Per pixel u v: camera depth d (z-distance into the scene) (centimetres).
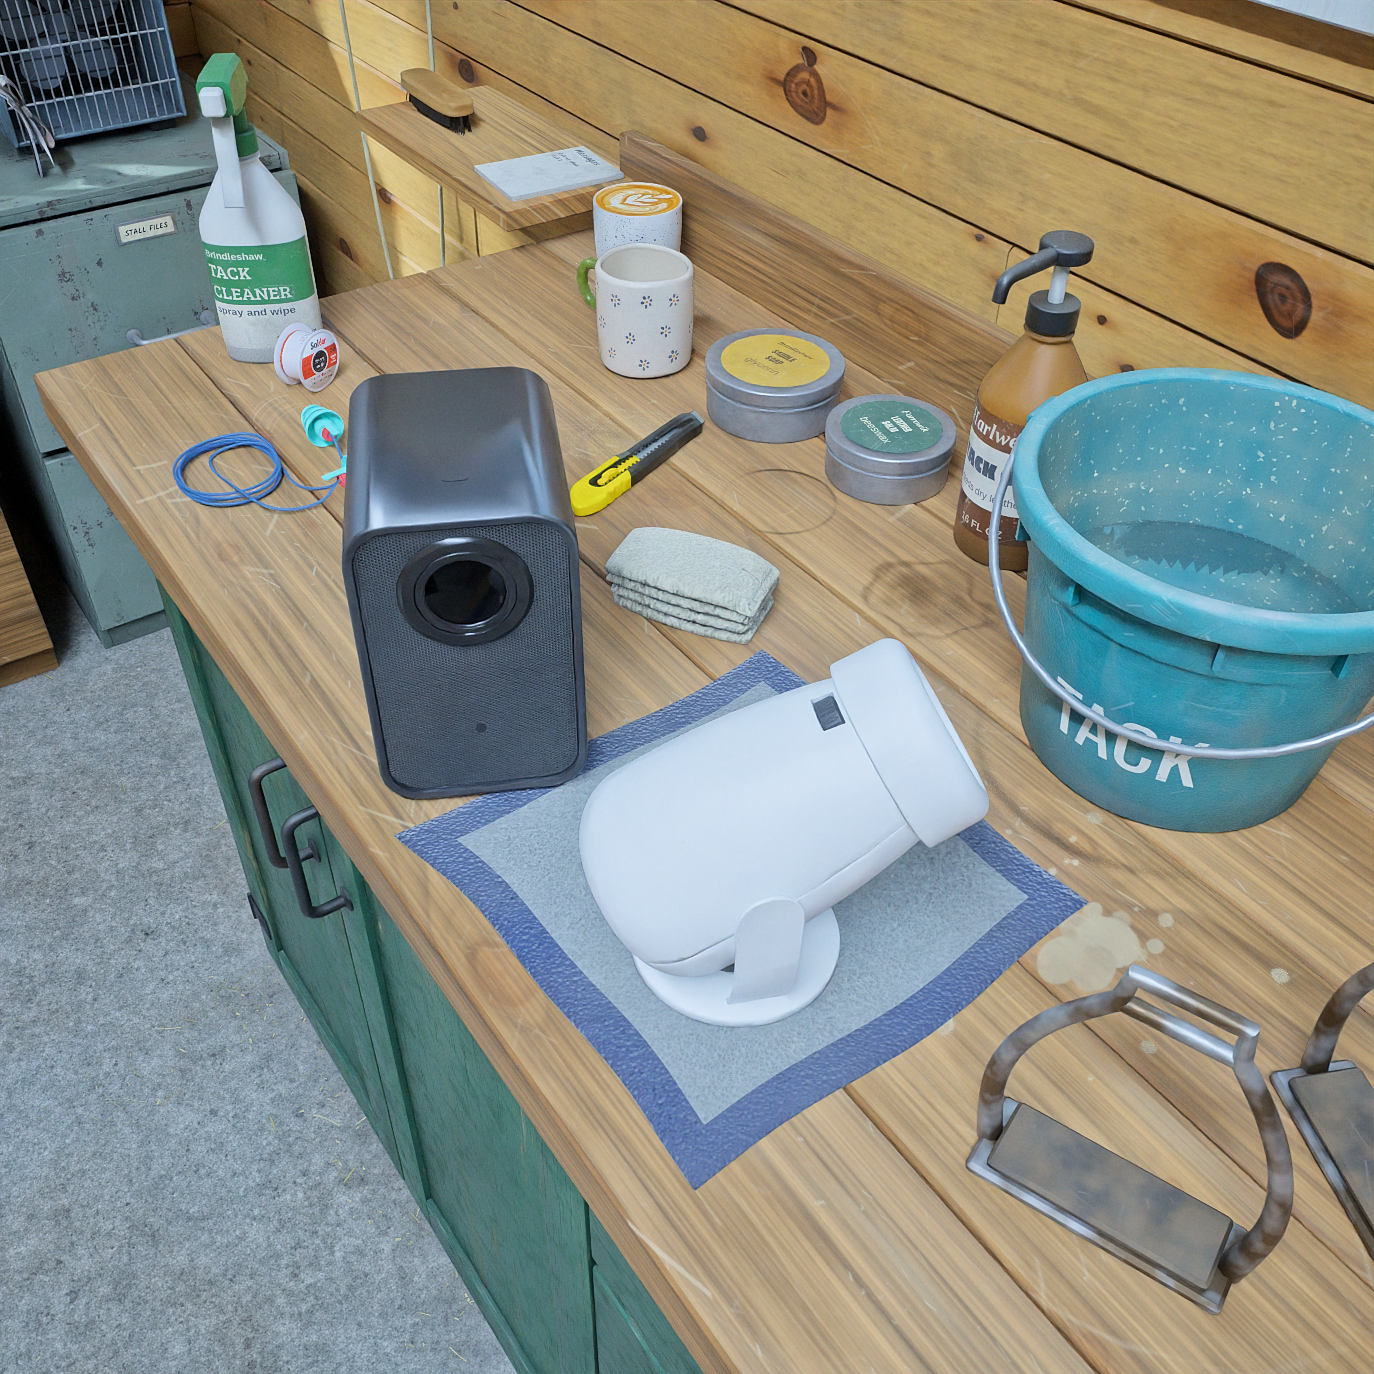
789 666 88.4
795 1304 57.2
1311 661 66.0
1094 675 72.8
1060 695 74.3
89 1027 171.2
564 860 75.4
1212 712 69.9
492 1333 143.7
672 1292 58.2
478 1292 132.4
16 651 211.2
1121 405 81.0
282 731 83.2
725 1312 56.9
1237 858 76.6
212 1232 151.4
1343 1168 61.0
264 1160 158.0
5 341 187.7
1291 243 84.1
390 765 76.3
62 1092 164.2
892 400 106.7
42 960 178.7
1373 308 81.2
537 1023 67.5
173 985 176.2
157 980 176.7
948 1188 61.3
